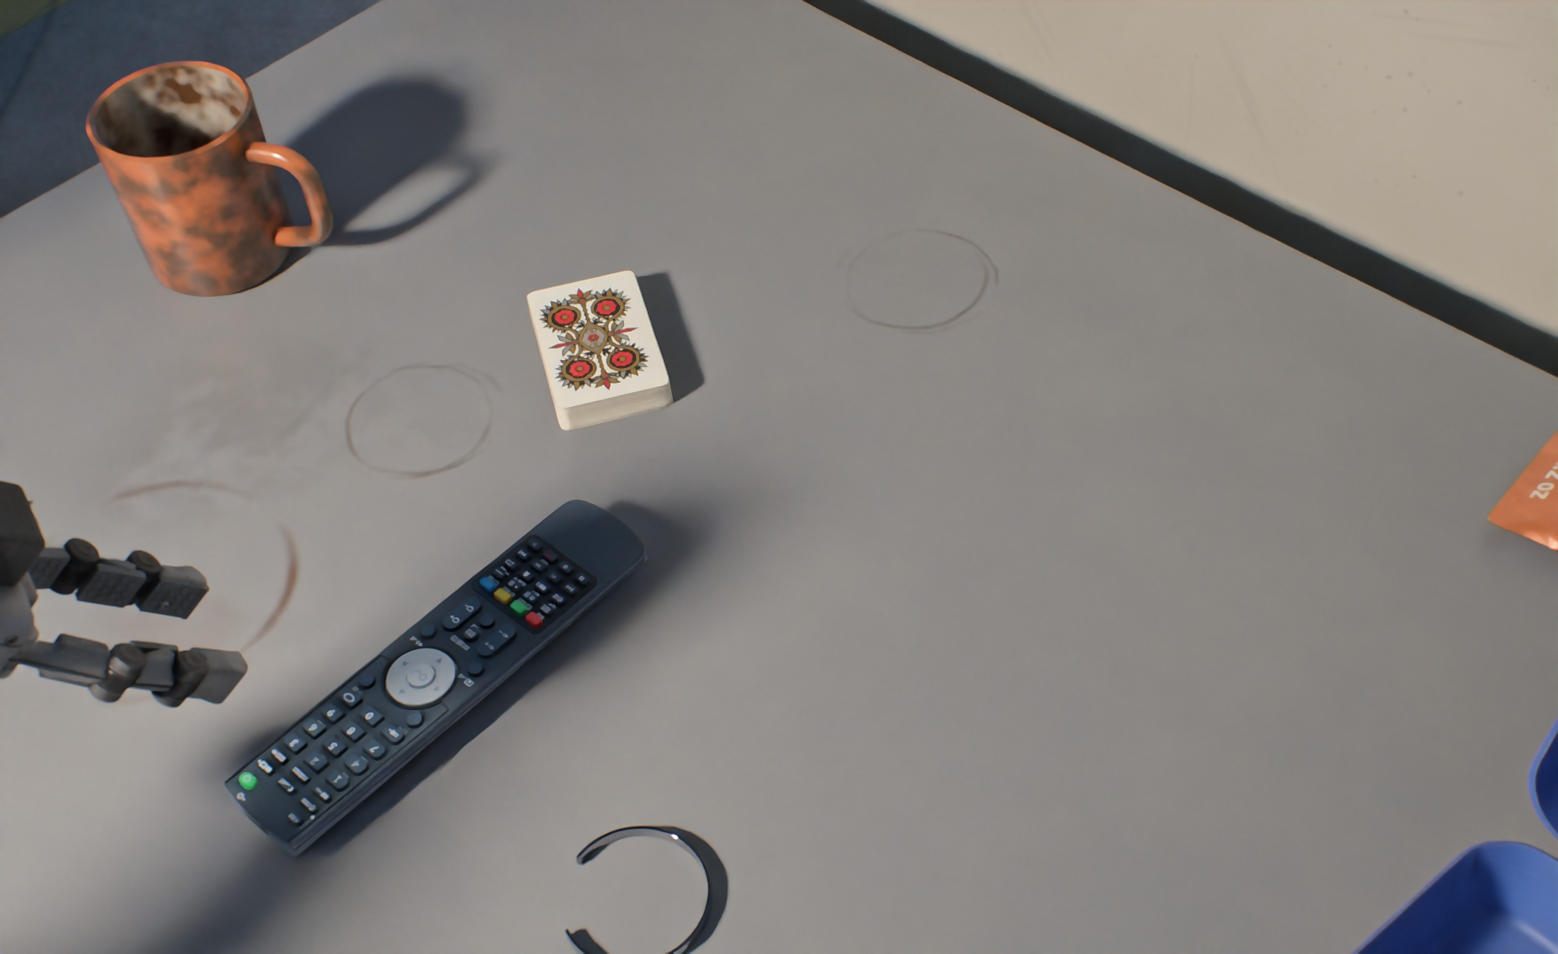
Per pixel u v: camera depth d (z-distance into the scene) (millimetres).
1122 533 890
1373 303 977
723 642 863
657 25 1176
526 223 1063
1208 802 793
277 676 868
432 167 1100
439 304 1024
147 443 969
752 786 812
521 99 1137
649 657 860
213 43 2446
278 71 1169
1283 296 985
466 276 1037
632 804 810
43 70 2428
